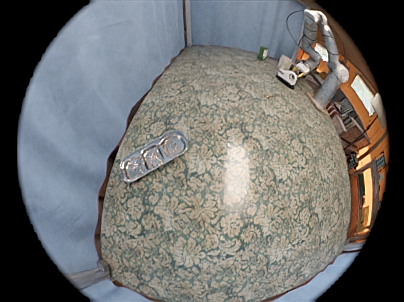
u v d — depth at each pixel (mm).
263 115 455
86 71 150
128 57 312
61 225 85
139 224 269
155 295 139
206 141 394
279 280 153
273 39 718
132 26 215
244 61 746
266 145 388
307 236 222
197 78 578
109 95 294
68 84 112
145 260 215
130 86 407
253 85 563
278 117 455
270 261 207
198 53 808
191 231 270
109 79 275
